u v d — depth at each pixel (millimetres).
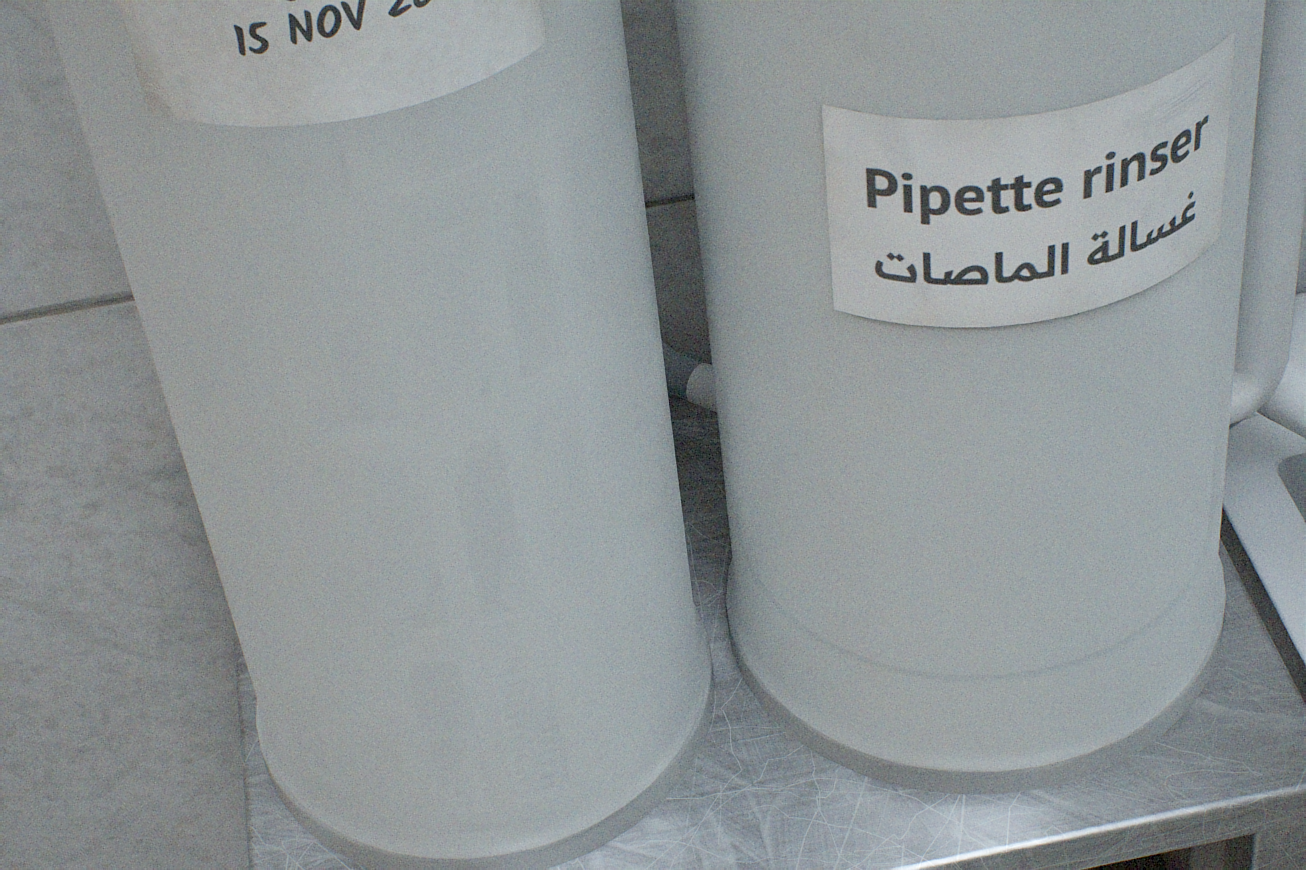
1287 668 878
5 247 880
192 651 1029
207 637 1025
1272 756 814
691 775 829
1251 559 896
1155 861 1167
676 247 936
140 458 955
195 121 610
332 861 815
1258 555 897
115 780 1071
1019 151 641
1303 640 864
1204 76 652
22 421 933
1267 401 894
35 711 1035
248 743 857
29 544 974
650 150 905
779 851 802
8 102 842
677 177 915
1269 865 832
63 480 955
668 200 921
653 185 915
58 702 1034
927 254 666
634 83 884
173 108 610
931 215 657
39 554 978
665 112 895
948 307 677
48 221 876
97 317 908
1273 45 767
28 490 955
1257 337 845
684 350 971
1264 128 788
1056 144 641
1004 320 679
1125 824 799
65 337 911
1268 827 812
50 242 882
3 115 845
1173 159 662
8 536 969
